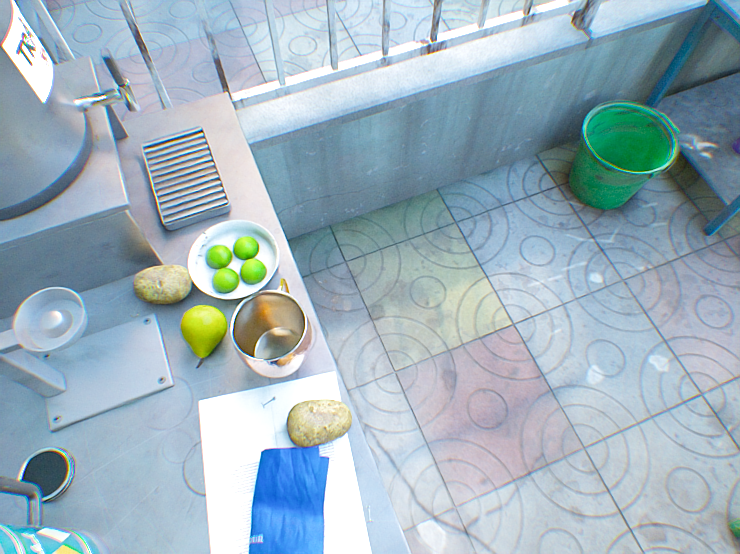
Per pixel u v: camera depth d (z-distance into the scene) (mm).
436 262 1781
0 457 789
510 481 1478
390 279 1751
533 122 1799
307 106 1418
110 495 767
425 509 1444
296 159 1492
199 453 794
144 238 854
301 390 836
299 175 1556
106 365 842
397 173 1740
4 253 763
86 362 844
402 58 1394
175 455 792
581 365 1626
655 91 1830
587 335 1670
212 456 791
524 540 1413
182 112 1089
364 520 754
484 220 1855
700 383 1604
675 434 1537
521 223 1851
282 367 766
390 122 1515
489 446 1519
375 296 1724
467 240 1819
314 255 1789
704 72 1961
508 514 1440
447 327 1678
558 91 1705
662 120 1738
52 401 816
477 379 1605
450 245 1810
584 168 1765
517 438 1529
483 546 1406
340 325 1679
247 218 977
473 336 1666
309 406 770
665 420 1555
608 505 1452
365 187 1737
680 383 1604
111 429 808
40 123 701
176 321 887
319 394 833
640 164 1861
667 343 1660
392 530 750
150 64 1137
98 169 801
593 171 1731
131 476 779
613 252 1802
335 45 1282
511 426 1544
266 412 821
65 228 768
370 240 1816
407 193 1866
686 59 1702
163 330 880
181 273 870
